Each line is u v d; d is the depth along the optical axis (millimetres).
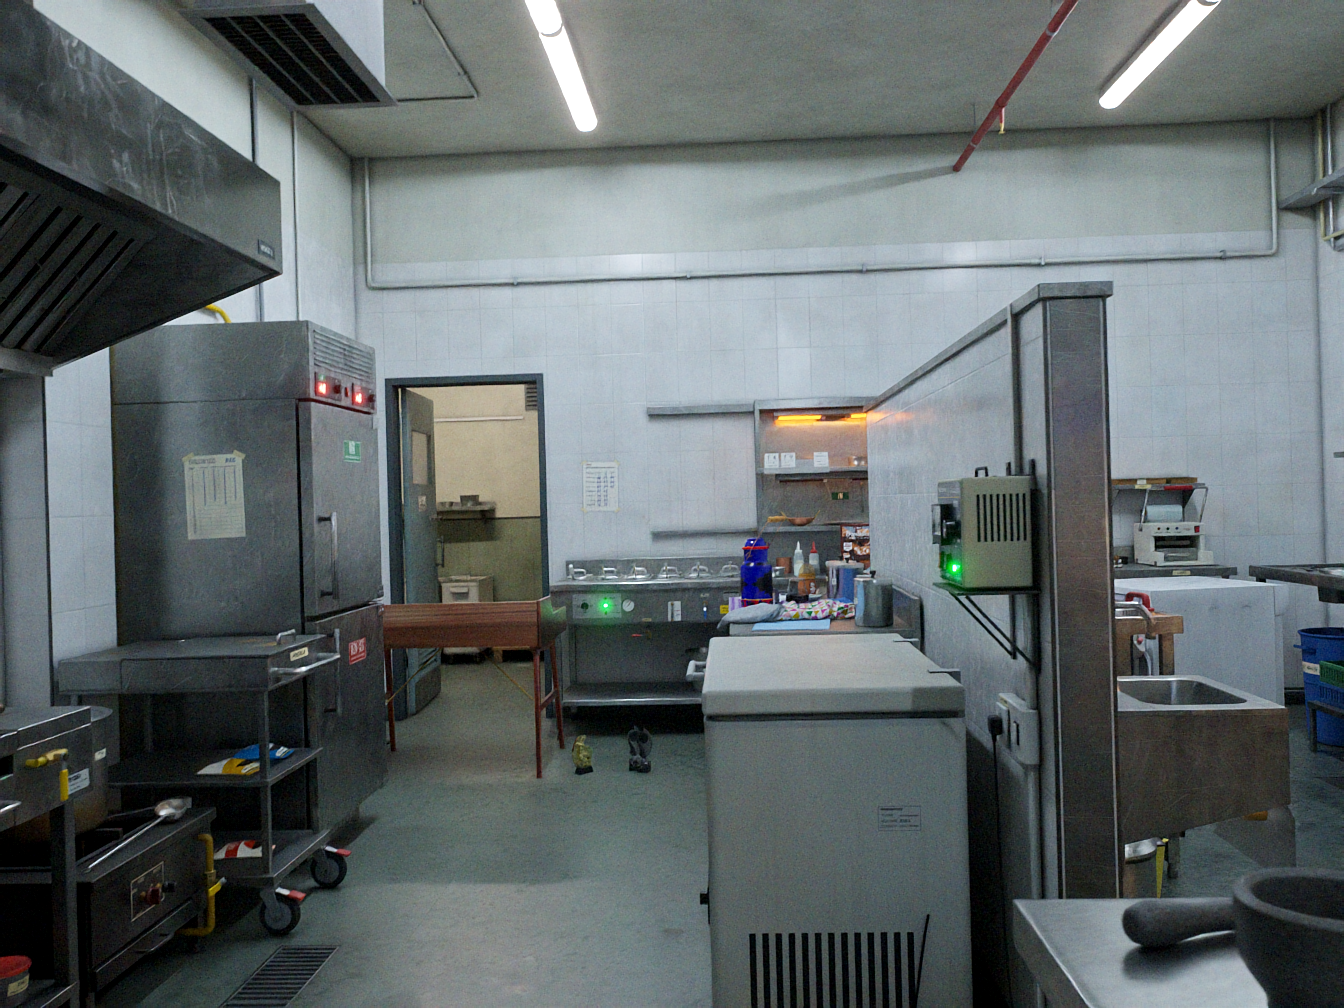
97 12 3860
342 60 2510
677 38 5254
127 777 3548
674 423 6829
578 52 5385
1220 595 4718
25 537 3503
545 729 6522
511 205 6876
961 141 6744
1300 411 6649
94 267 3315
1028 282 6725
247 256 3178
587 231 6854
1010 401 2401
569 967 3164
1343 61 5770
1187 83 6023
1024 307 2286
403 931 3468
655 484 6834
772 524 6764
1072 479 2183
